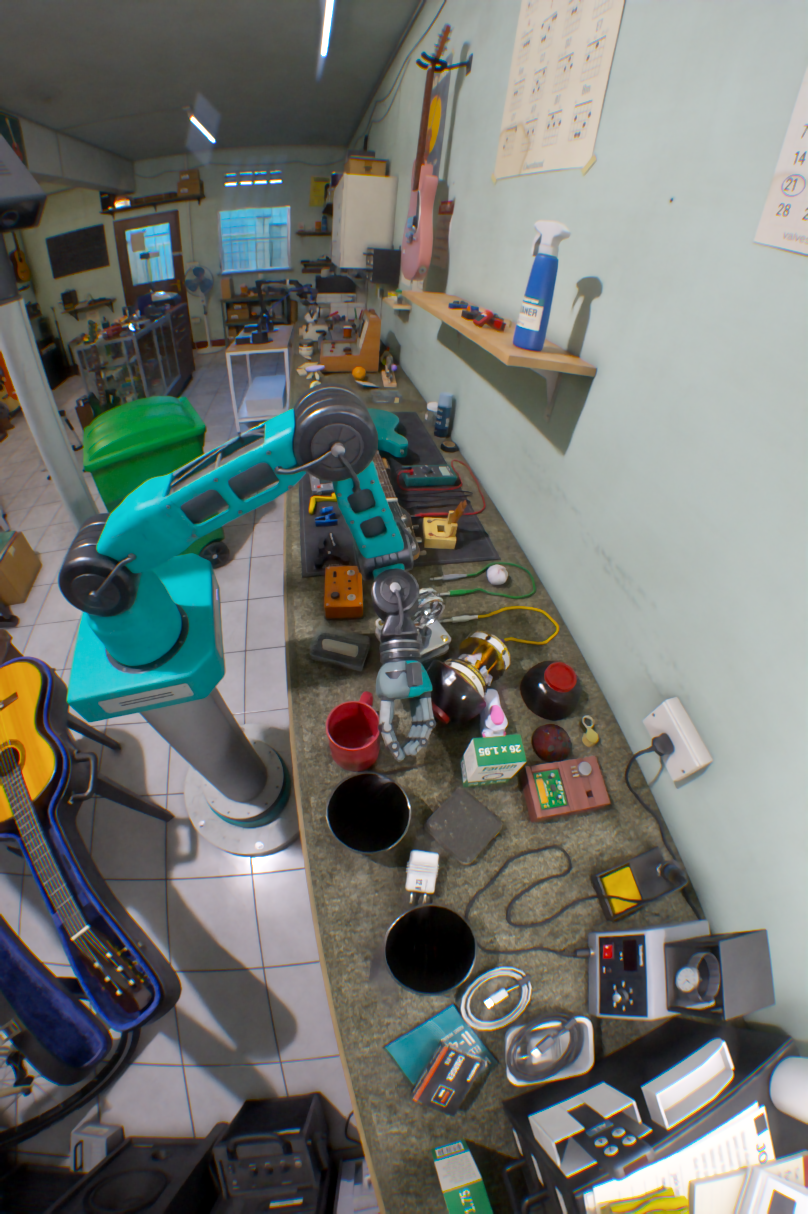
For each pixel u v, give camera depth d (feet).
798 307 0.917
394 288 6.553
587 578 2.601
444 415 4.498
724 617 1.572
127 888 3.201
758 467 1.295
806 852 1.085
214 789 3.750
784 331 1.009
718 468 1.494
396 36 3.459
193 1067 2.123
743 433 1.328
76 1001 1.353
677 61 0.780
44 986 1.304
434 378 5.097
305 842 1.775
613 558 2.317
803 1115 0.400
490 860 1.788
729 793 1.531
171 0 1.953
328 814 1.704
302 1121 1.678
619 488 2.172
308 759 2.059
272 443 1.389
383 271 5.972
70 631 5.264
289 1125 1.649
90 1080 1.733
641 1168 0.446
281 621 5.915
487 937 1.530
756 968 0.876
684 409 1.605
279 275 14.879
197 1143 1.567
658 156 1.162
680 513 1.761
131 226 11.032
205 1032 2.399
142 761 4.205
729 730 1.555
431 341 4.995
